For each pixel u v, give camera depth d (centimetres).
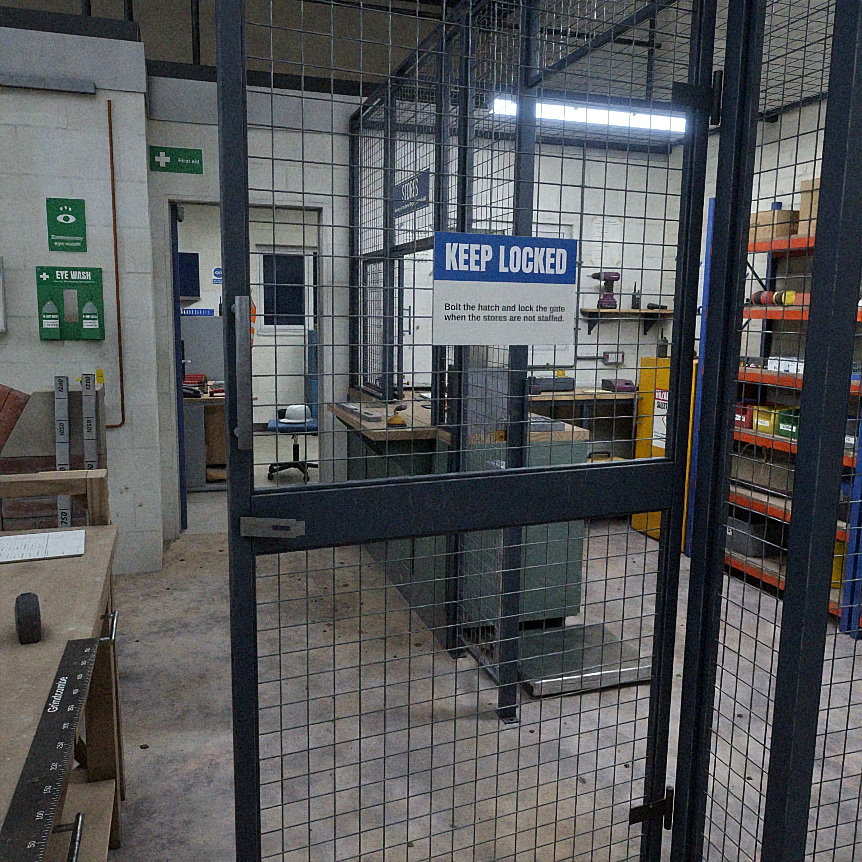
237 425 131.4
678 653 337.4
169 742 262.7
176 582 413.8
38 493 199.1
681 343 166.6
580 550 349.6
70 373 402.0
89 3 385.6
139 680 305.6
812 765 151.2
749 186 156.4
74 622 142.9
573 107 410.0
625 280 557.4
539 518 158.3
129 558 424.6
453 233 142.7
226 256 126.7
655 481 168.9
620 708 289.9
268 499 135.4
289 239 890.4
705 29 157.1
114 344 406.3
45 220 388.2
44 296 392.5
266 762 252.1
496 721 279.4
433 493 147.9
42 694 116.5
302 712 283.5
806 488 141.4
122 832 217.7
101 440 281.4
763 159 464.1
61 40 377.8
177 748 259.2
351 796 235.3
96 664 202.3
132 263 403.1
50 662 126.9
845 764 256.1
